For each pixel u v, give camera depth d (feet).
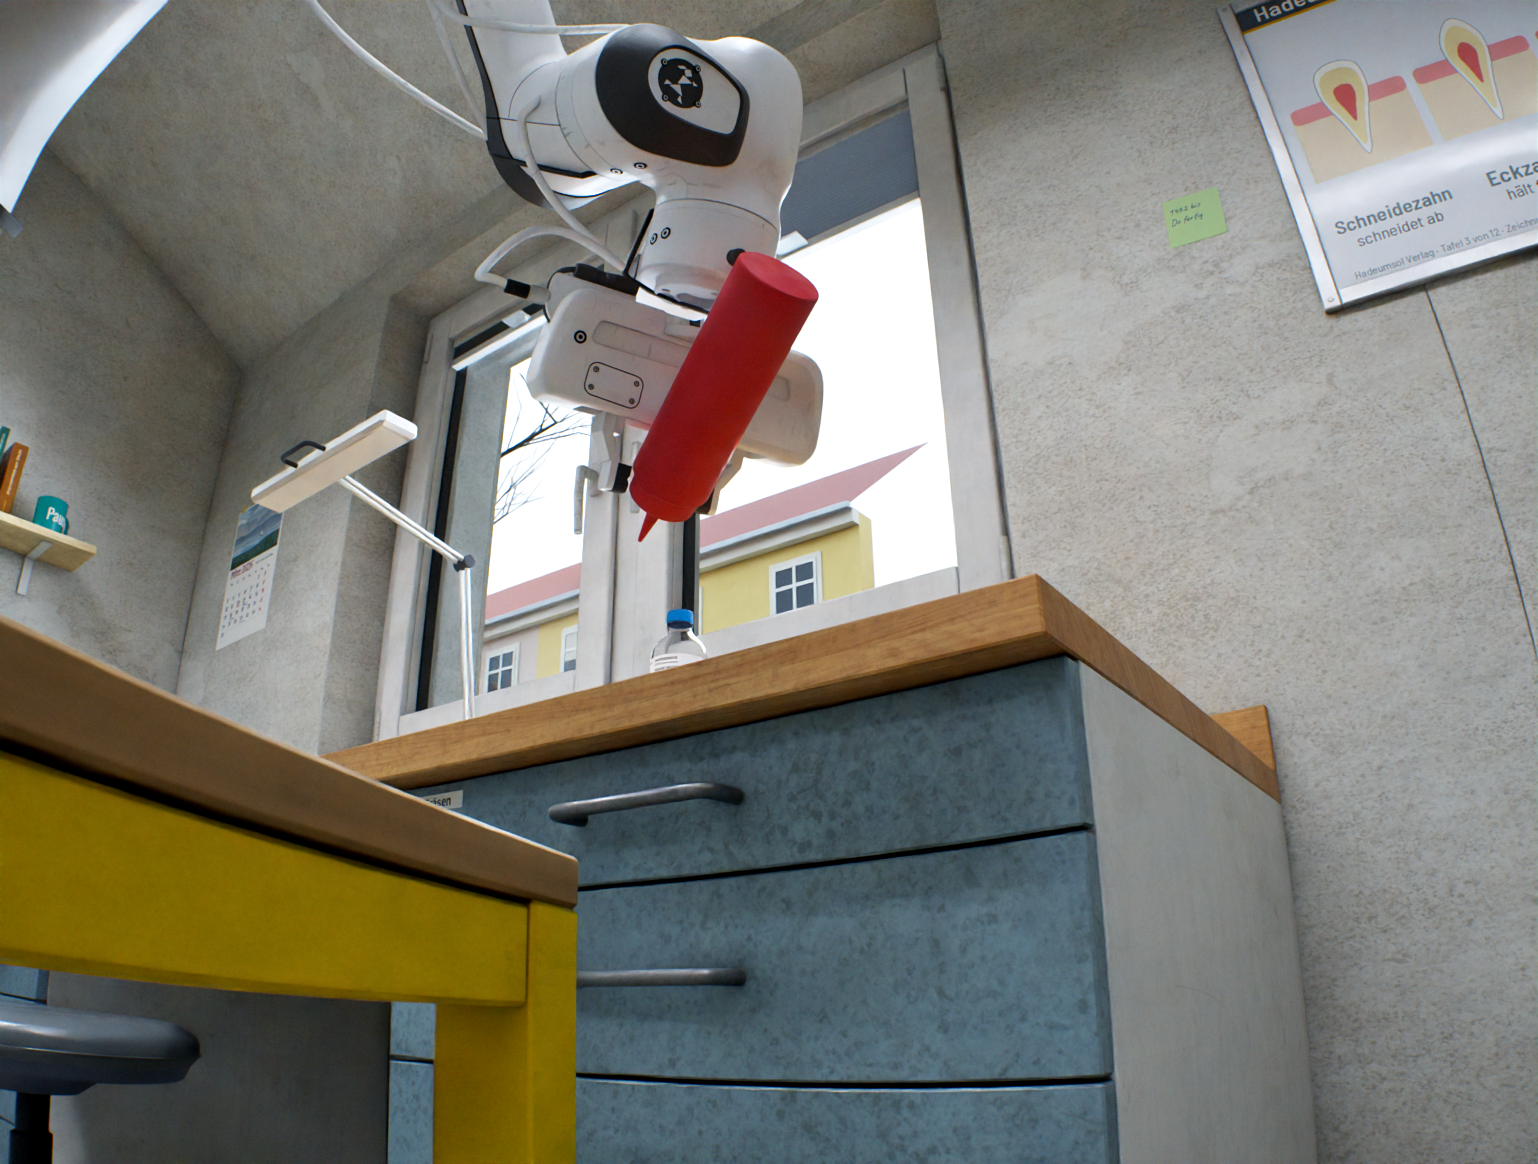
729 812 2.044
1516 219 3.334
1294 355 3.743
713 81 2.057
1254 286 3.918
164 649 8.344
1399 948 2.949
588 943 2.146
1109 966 1.601
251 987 0.552
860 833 1.867
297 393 8.582
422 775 2.518
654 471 2.143
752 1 6.268
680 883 2.060
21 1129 2.834
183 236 8.638
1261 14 4.225
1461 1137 2.649
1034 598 1.697
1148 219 4.289
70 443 7.932
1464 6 3.652
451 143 7.463
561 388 2.108
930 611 1.802
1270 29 4.177
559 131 2.088
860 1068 1.720
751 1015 1.873
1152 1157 1.597
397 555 7.568
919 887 1.769
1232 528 3.701
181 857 0.509
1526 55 3.445
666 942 2.033
